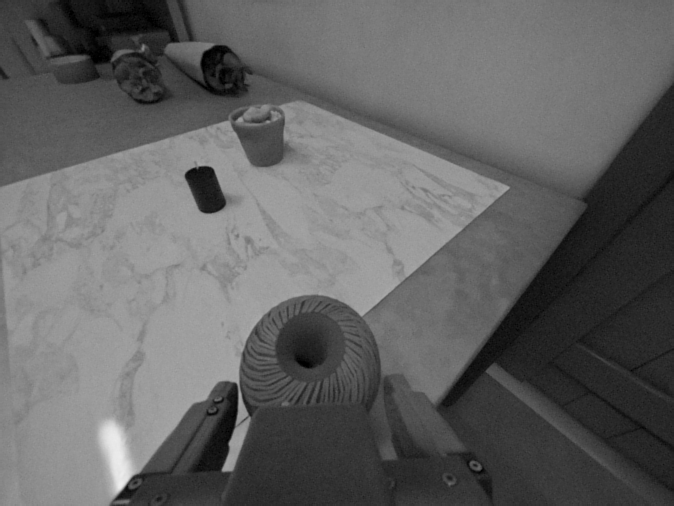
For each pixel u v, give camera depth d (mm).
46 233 330
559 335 797
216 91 692
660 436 722
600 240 388
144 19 1194
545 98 369
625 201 348
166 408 199
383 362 224
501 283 279
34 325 246
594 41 313
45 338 237
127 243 318
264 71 819
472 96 434
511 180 412
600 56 315
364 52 539
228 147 485
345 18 534
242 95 687
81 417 195
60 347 231
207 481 78
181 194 386
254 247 313
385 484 53
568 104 355
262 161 428
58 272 288
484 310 258
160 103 649
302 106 624
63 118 587
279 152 433
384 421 195
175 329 243
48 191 392
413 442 112
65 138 519
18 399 204
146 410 198
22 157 468
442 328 245
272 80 811
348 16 528
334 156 461
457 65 429
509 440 886
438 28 424
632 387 715
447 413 940
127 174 423
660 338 635
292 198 378
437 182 404
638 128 313
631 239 573
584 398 859
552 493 797
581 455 859
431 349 232
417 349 232
